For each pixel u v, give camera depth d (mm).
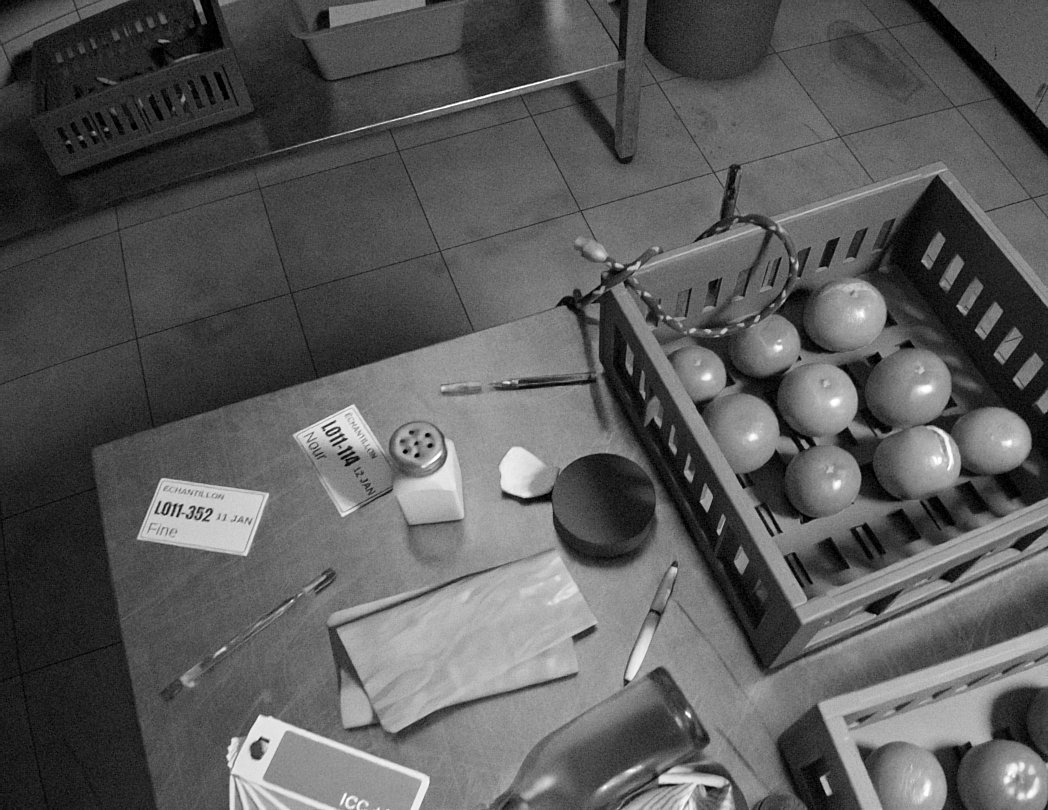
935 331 788
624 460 712
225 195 2080
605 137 2166
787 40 2334
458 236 2021
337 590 693
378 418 765
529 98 2229
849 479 670
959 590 693
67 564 1652
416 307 1929
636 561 704
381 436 757
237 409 769
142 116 1743
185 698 654
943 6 2226
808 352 777
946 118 2202
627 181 2099
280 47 1883
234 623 681
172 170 1716
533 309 1927
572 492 699
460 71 1841
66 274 1976
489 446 752
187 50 1764
